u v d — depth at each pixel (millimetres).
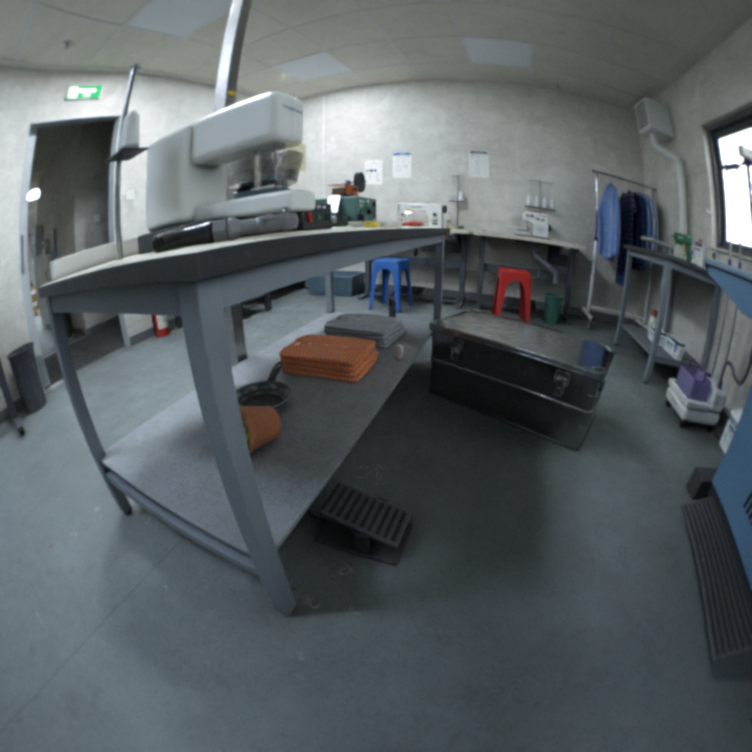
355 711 437
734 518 510
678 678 250
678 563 600
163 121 2008
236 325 1420
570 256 2779
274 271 485
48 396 1611
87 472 1040
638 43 719
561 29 1021
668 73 833
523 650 539
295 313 3100
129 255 805
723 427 1178
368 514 870
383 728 394
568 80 1873
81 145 1938
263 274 463
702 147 969
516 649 546
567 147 2523
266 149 580
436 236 1567
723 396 1057
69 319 2880
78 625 442
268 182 798
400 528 852
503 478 1112
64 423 1342
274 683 488
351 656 574
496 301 2976
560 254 2619
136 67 385
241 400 1117
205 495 719
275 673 514
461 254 3185
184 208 616
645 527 788
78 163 2028
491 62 1985
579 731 264
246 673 501
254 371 1355
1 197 839
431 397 1652
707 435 1152
